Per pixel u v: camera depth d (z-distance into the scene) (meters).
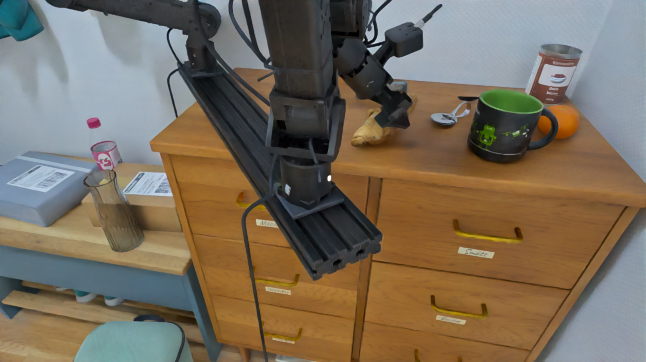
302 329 0.897
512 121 0.526
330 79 0.375
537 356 0.782
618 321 0.602
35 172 1.046
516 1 0.753
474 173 0.551
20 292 1.227
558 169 0.562
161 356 0.803
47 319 1.243
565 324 0.756
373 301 0.780
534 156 0.592
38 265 0.994
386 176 0.571
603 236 0.573
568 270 0.627
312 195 0.420
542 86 0.732
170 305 0.982
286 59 0.332
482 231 0.613
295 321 0.884
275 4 0.292
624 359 0.579
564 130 0.613
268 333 0.885
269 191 0.427
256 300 0.513
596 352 0.648
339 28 0.444
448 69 0.859
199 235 0.766
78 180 1.024
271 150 0.407
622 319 0.593
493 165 0.570
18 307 1.261
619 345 0.593
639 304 0.561
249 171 0.505
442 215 0.610
